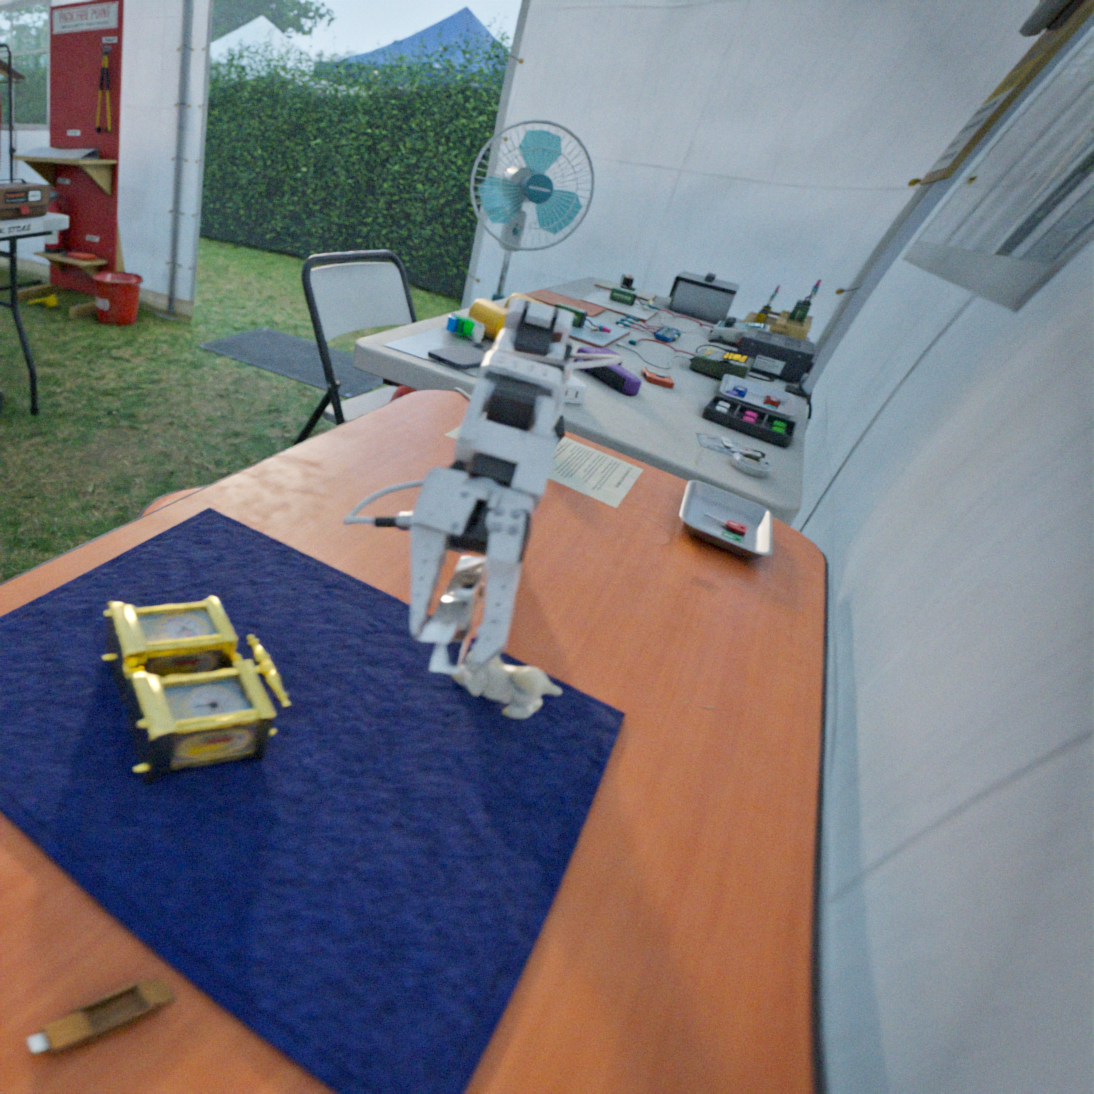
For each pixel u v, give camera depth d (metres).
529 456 0.394
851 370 1.340
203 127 3.303
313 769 0.432
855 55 1.684
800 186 1.832
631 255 2.238
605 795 0.419
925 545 0.553
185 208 3.604
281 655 0.519
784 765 0.439
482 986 0.314
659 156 2.045
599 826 0.399
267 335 3.754
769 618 0.592
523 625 0.568
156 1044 0.294
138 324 3.811
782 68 1.774
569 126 2.200
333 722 0.466
